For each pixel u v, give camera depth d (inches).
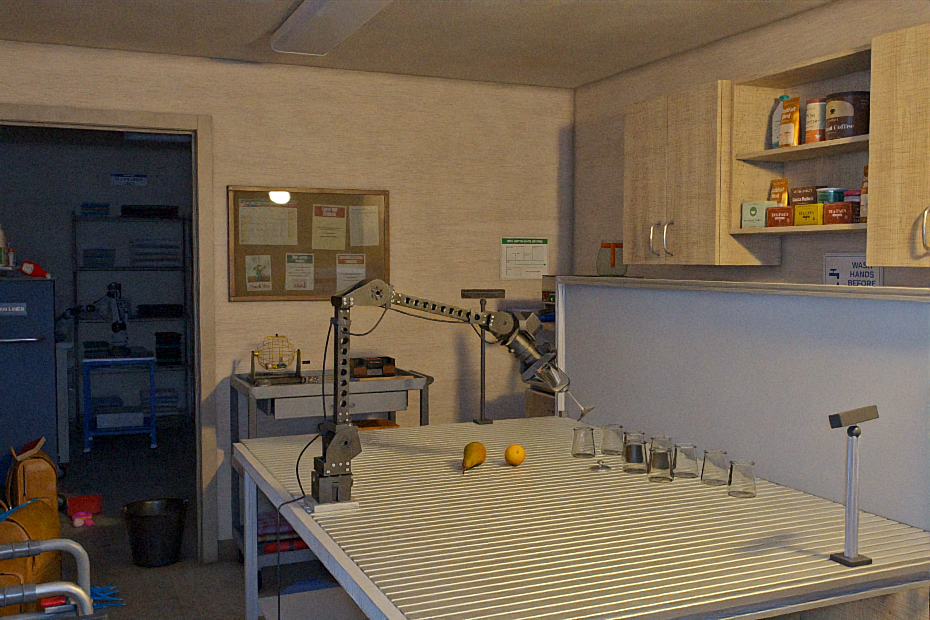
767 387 104.64
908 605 95.33
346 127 180.47
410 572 73.97
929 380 84.85
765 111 139.47
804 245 138.63
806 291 97.54
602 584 71.28
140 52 164.73
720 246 138.33
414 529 85.75
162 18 141.70
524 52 164.68
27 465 191.01
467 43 157.87
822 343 96.84
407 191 186.17
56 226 297.56
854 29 129.05
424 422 166.83
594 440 128.09
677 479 105.39
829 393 96.09
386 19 142.15
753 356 106.68
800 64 124.59
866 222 116.65
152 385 265.86
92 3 133.44
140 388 310.33
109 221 303.85
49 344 207.18
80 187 299.83
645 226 154.57
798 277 139.91
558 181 199.88
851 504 75.99
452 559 77.38
